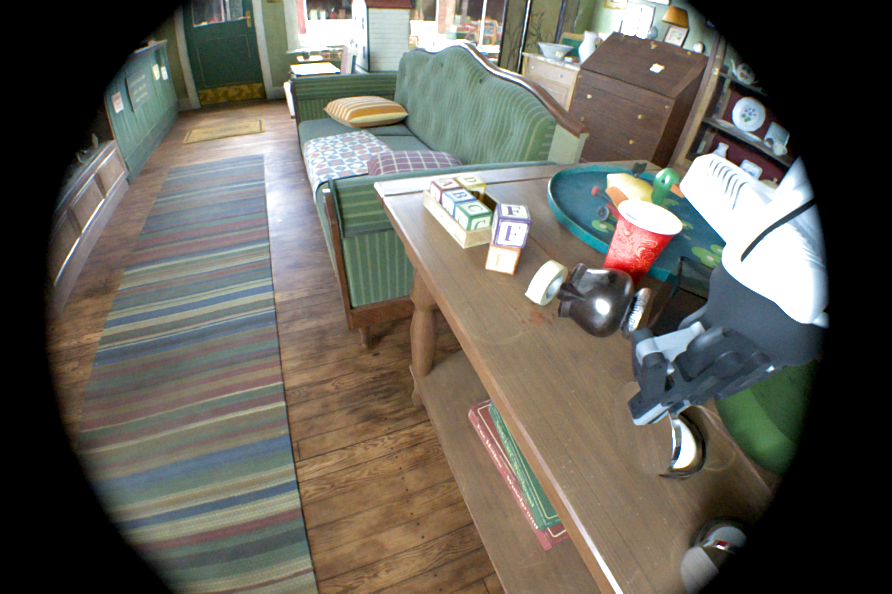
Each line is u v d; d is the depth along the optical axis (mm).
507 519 735
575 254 524
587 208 634
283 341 1320
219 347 1270
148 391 1102
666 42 2121
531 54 3000
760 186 130
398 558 823
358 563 808
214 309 1414
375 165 1218
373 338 1360
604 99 2369
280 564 783
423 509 918
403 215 579
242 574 752
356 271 996
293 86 2017
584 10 4783
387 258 1006
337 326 1395
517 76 1153
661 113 1994
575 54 3005
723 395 221
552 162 1055
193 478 913
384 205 627
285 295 1511
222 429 1034
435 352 1326
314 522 871
